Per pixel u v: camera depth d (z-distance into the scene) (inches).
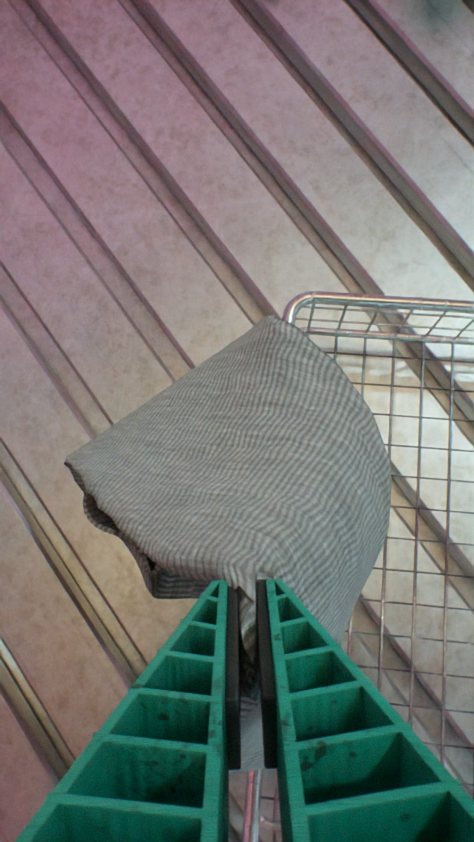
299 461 6.20
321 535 5.49
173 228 9.72
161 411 7.95
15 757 8.49
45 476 9.13
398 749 2.92
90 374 9.37
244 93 10.07
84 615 8.80
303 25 10.24
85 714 8.55
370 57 10.09
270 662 3.70
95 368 9.39
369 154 10.23
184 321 9.46
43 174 10.50
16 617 8.81
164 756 2.84
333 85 10.03
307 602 5.24
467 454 8.94
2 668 8.99
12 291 10.16
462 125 10.20
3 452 9.71
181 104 10.09
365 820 2.49
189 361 9.38
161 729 3.28
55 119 10.13
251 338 7.78
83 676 8.63
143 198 9.83
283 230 9.64
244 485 6.00
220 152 9.91
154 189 10.37
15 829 8.34
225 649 3.77
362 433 6.79
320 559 5.40
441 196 9.63
